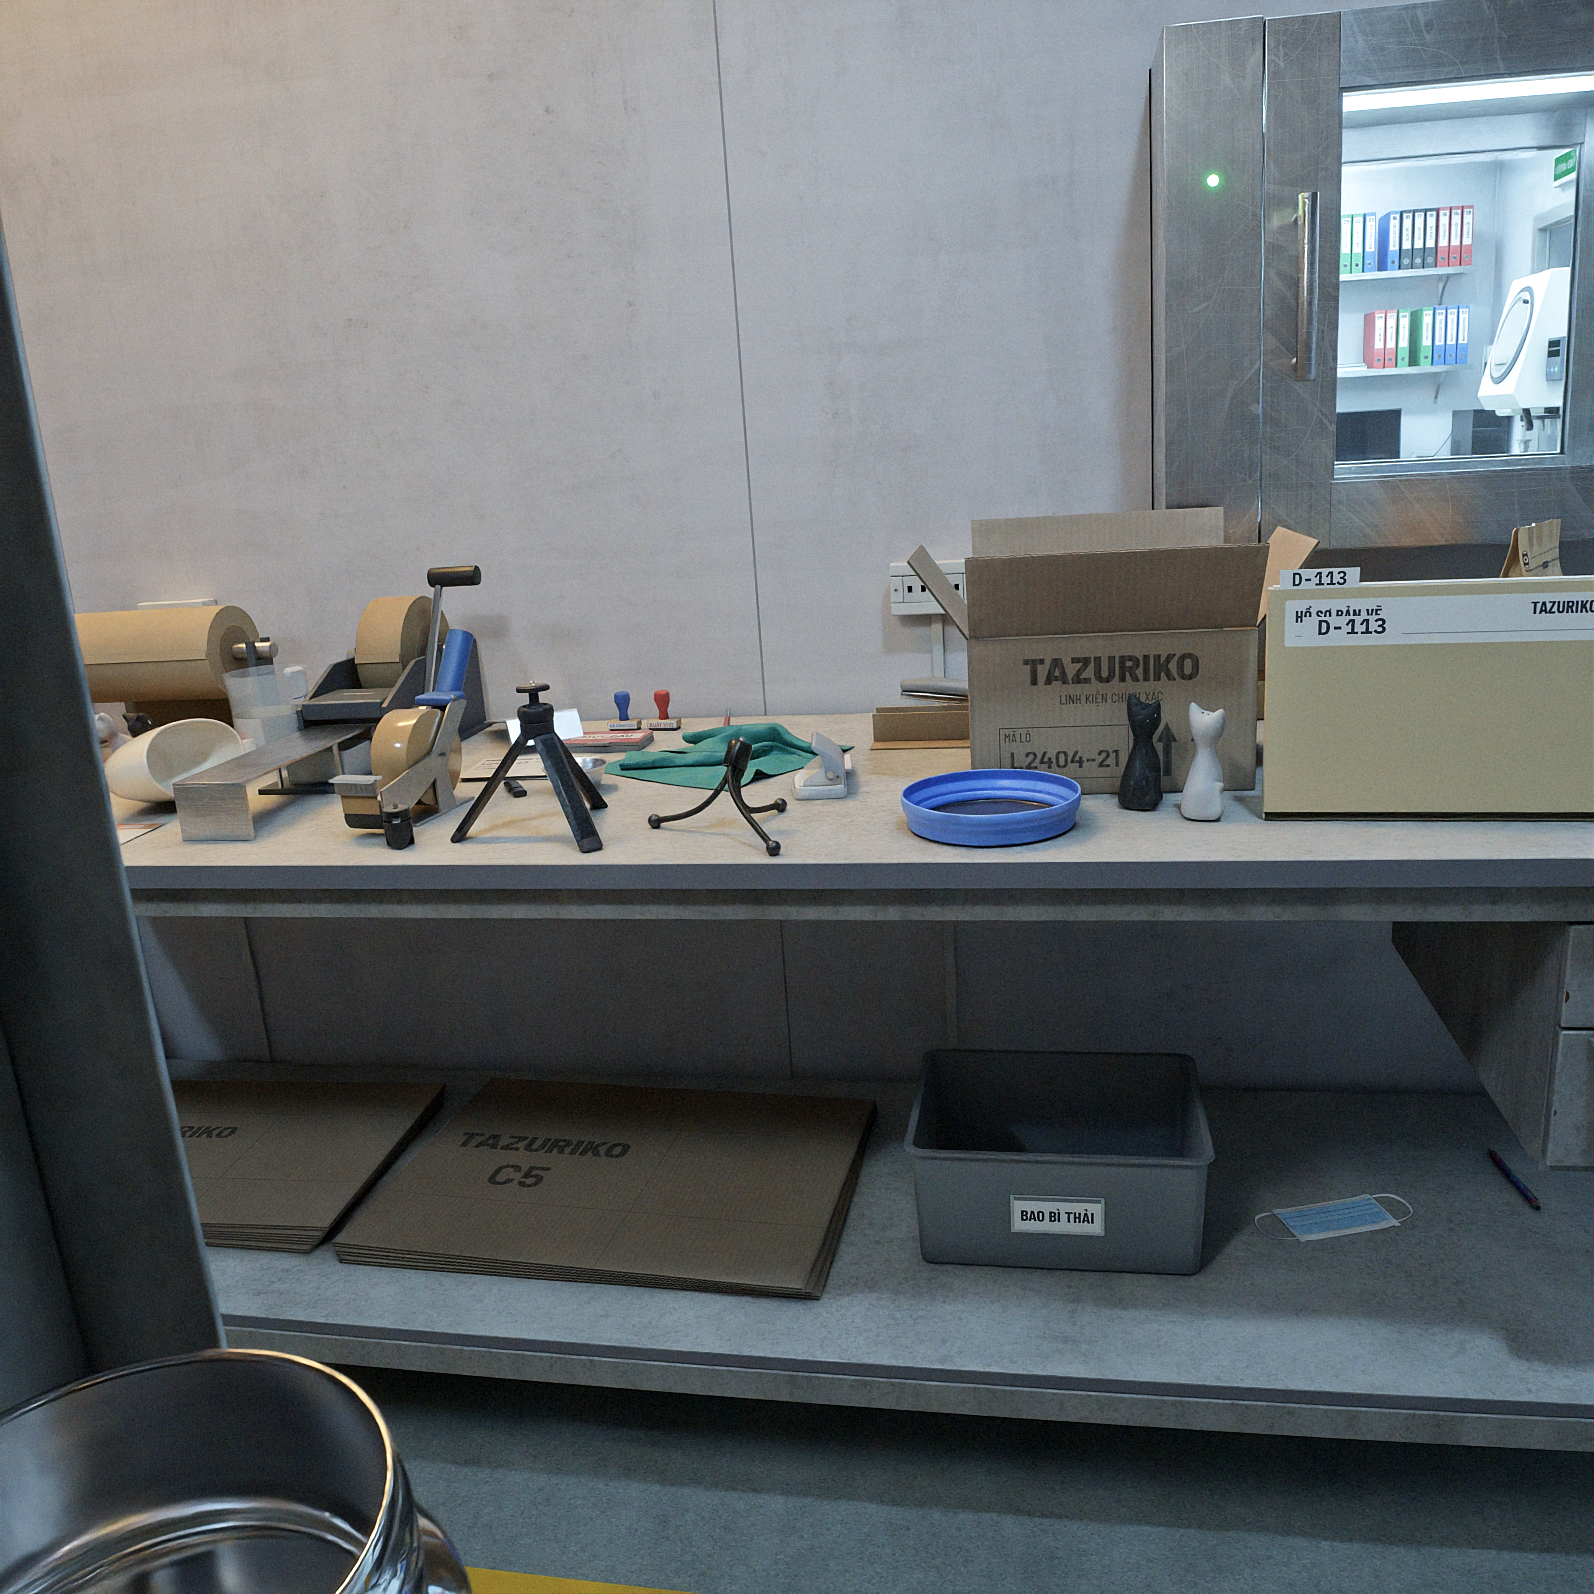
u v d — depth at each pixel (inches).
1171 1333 56.54
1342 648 48.33
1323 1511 57.14
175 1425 8.03
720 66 68.59
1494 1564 53.64
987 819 49.09
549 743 54.09
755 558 75.20
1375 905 46.86
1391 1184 66.23
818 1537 57.85
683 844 52.87
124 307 78.26
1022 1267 61.74
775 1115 75.77
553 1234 65.47
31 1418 7.61
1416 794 49.07
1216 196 58.92
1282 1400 52.88
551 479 76.20
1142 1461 60.85
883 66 67.15
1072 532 61.81
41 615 8.80
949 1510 58.85
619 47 69.26
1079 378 69.43
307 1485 8.12
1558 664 46.71
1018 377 69.99
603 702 79.23
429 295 74.67
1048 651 54.67
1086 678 54.72
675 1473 62.15
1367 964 74.81
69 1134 9.95
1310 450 61.01
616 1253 63.55
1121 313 68.20
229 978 89.62
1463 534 60.72
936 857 49.07
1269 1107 74.61
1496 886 45.07
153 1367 7.91
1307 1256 61.04
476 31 70.36
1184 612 52.90
